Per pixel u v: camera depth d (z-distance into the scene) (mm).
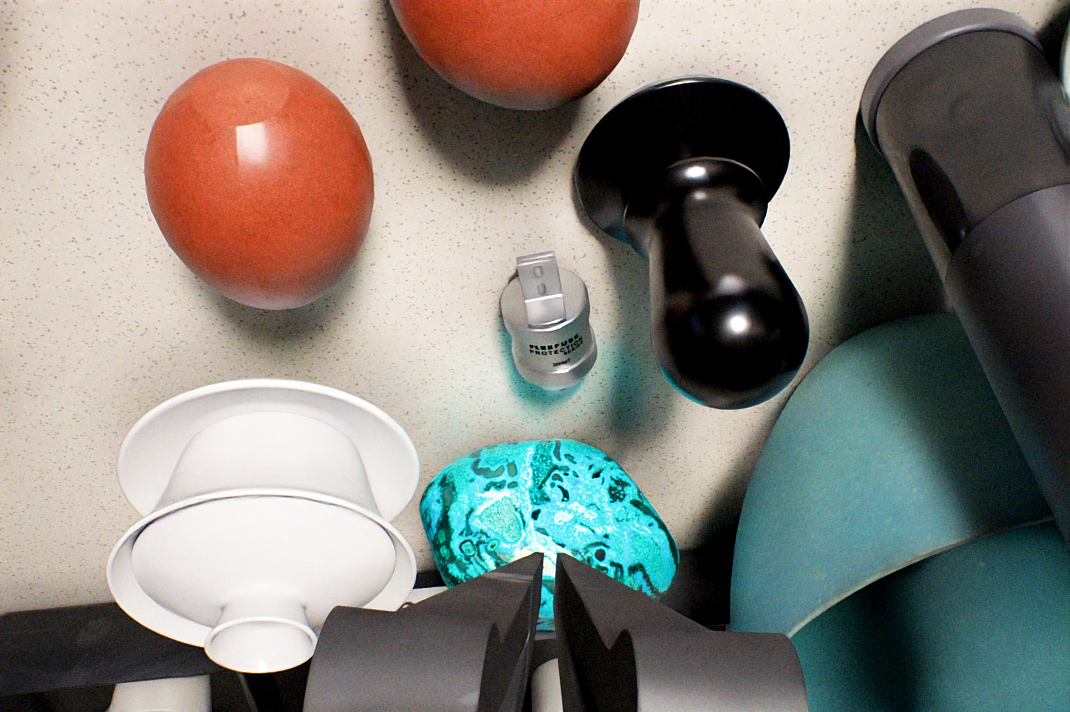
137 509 438
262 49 330
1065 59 334
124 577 401
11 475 455
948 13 345
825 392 405
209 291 395
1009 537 487
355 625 139
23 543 487
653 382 454
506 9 263
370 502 403
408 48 335
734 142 352
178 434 422
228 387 394
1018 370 281
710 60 348
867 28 346
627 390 456
